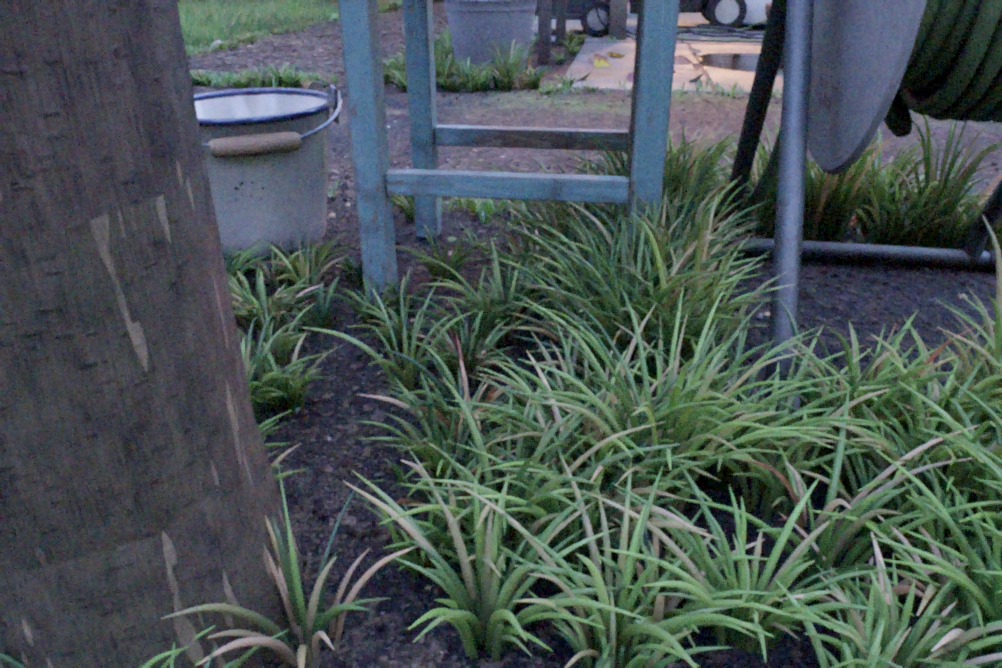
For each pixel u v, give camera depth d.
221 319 0.367
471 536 0.463
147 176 0.294
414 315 0.827
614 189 0.748
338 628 0.421
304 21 4.419
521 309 0.774
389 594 0.468
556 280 0.836
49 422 0.296
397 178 0.777
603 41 3.416
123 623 0.349
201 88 2.275
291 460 0.591
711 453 0.477
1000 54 0.557
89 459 0.311
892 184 1.006
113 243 0.287
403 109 1.936
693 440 0.469
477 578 0.432
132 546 0.338
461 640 0.436
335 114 0.906
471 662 0.422
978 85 0.586
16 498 0.303
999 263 0.512
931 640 0.382
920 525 0.436
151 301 0.310
